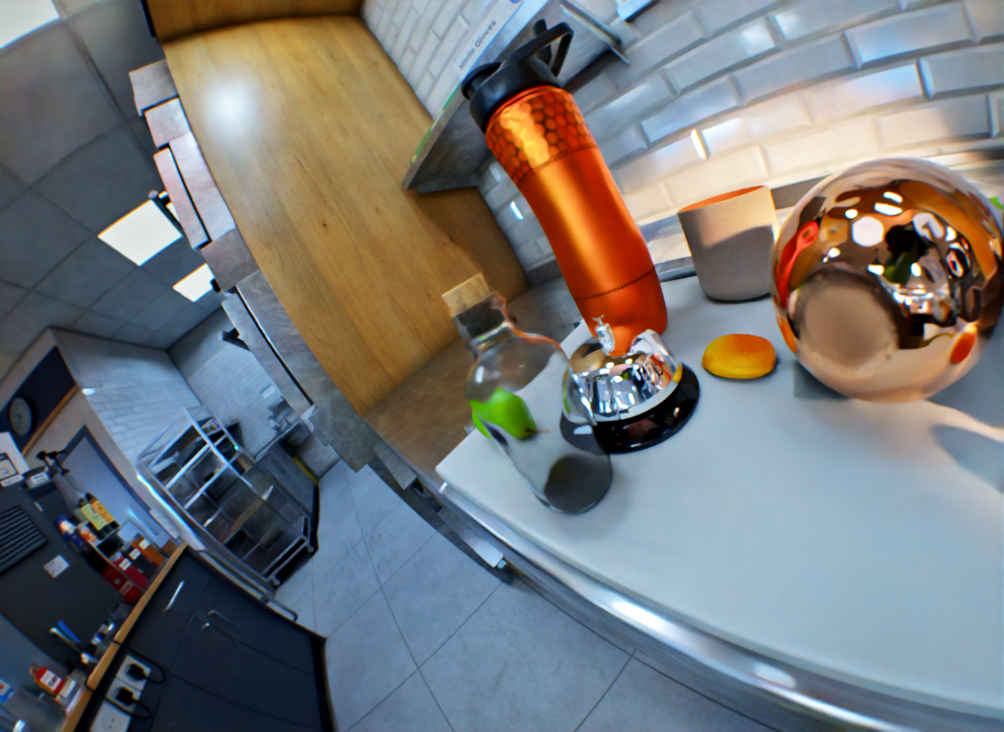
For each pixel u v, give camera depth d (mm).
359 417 638
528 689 559
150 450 1129
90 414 660
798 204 53
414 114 632
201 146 290
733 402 105
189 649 331
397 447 333
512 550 131
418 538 1456
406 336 690
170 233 1015
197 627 422
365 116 541
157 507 977
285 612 1263
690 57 233
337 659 848
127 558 332
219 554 1248
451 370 515
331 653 888
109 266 679
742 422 94
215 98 266
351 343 604
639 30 241
